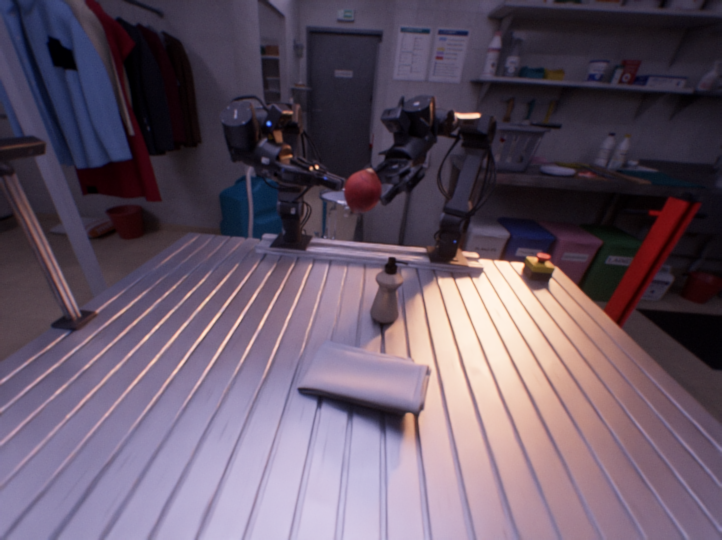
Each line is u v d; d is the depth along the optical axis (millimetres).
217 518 408
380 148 2519
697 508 453
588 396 621
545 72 2055
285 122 577
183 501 423
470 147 919
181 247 1089
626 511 449
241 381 603
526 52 2140
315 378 582
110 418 521
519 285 995
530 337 771
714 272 2797
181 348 669
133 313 762
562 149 2416
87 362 621
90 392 562
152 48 1933
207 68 2341
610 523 430
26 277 2183
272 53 4332
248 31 2693
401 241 2831
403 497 443
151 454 474
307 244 1087
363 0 4148
